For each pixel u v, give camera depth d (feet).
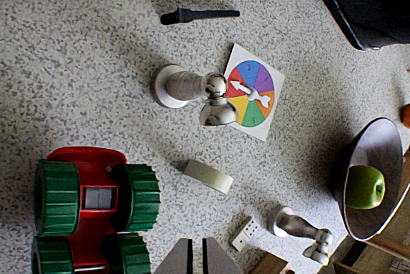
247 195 1.530
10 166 0.962
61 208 0.737
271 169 1.602
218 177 1.197
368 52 2.019
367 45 1.820
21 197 0.988
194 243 1.389
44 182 0.732
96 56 1.084
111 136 1.143
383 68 2.152
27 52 0.957
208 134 1.373
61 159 0.911
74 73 1.049
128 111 1.169
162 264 0.434
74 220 0.763
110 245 1.008
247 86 1.443
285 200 1.686
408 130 2.489
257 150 1.536
